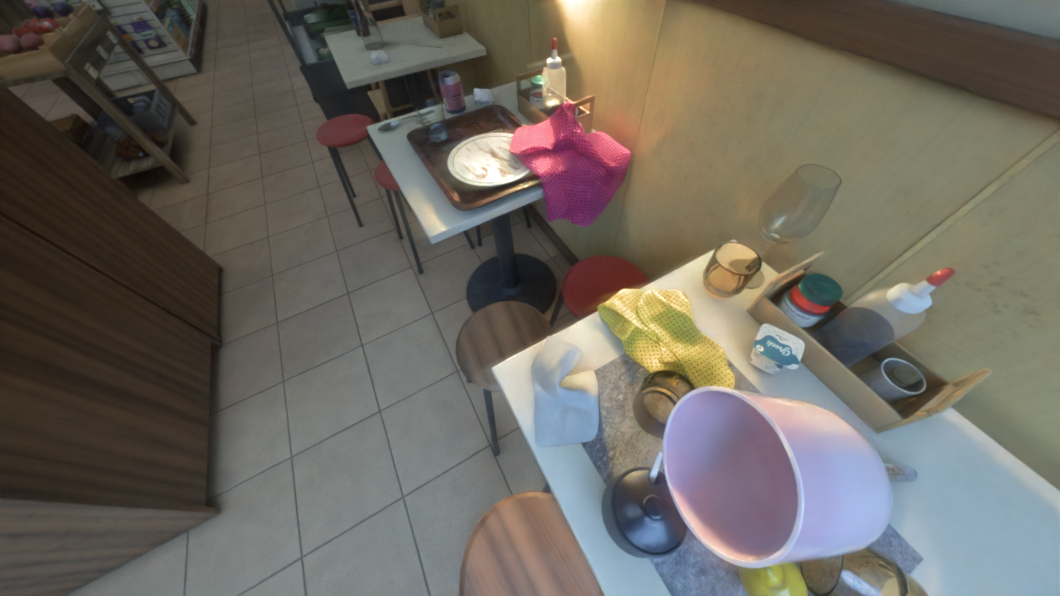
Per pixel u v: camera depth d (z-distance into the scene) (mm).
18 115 1042
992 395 487
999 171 399
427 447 1187
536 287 1558
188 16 3697
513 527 666
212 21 4203
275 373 1374
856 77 475
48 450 755
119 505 837
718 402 395
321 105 2178
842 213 559
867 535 297
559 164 862
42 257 924
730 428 428
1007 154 389
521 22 1168
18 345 788
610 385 543
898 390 469
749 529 360
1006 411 481
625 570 409
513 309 970
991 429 504
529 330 927
